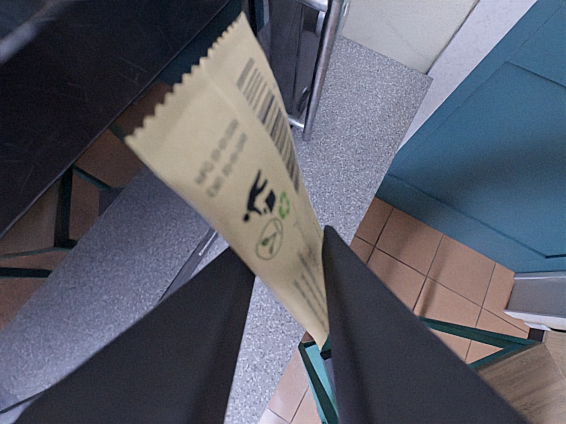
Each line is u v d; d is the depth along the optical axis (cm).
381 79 45.2
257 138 6.4
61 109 9.1
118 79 10.4
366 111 43.0
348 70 45.5
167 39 11.5
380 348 5.0
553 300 104.6
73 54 8.5
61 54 8.2
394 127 42.3
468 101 69.0
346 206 37.7
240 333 7.2
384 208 135.2
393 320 5.7
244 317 7.8
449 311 120.8
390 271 125.3
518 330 119.6
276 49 21.3
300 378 110.0
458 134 79.2
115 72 10.1
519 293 120.4
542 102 60.2
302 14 22.6
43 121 8.8
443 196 108.3
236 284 6.9
